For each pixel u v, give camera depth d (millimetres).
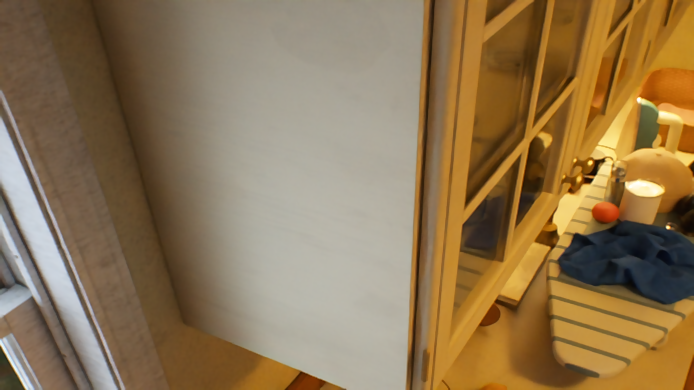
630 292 1505
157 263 876
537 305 1625
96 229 742
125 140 756
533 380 1444
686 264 1559
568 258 1571
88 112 700
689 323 1566
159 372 930
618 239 1617
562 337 1406
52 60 622
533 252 1732
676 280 1490
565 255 1612
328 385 1447
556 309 1472
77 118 669
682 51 2691
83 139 683
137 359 886
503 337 1545
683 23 2627
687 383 1428
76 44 659
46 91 630
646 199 1624
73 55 661
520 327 1569
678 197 1710
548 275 1563
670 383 1429
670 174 1704
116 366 864
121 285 808
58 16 632
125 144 759
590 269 1539
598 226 1699
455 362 1489
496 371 1466
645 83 2298
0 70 591
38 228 718
